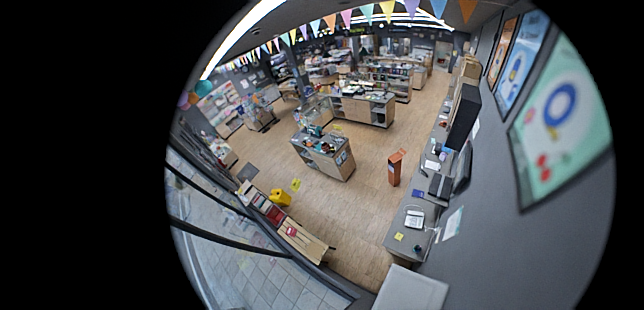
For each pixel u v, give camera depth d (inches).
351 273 77.20
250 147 151.34
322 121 153.82
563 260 5.29
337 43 336.51
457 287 19.19
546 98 10.62
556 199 8.03
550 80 9.54
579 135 6.04
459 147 63.75
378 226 95.57
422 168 79.67
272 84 226.92
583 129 5.58
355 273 77.30
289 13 36.78
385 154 134.26
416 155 133.41
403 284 22.16
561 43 6.20
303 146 92.52
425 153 85.90
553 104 9.41
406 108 185.97
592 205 4.31
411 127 159.29
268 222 83.66
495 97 30.50
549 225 7.99
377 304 20.02
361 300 50.62
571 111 6.84
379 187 113.62
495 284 11.49
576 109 6.20
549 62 9.15
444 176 58.67
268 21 35.43
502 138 23.18
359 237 90.97
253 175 121.63
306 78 182.34
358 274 77.01
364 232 93.04
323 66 228.13
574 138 6.61
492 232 17.35
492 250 15.42
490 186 23.47
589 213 4.42
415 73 200.75
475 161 37.57
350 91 133.50
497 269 12.56
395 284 22.19
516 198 14.51
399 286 21.96
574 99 6.29
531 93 13.95
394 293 21.22
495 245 15.27
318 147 90.65
